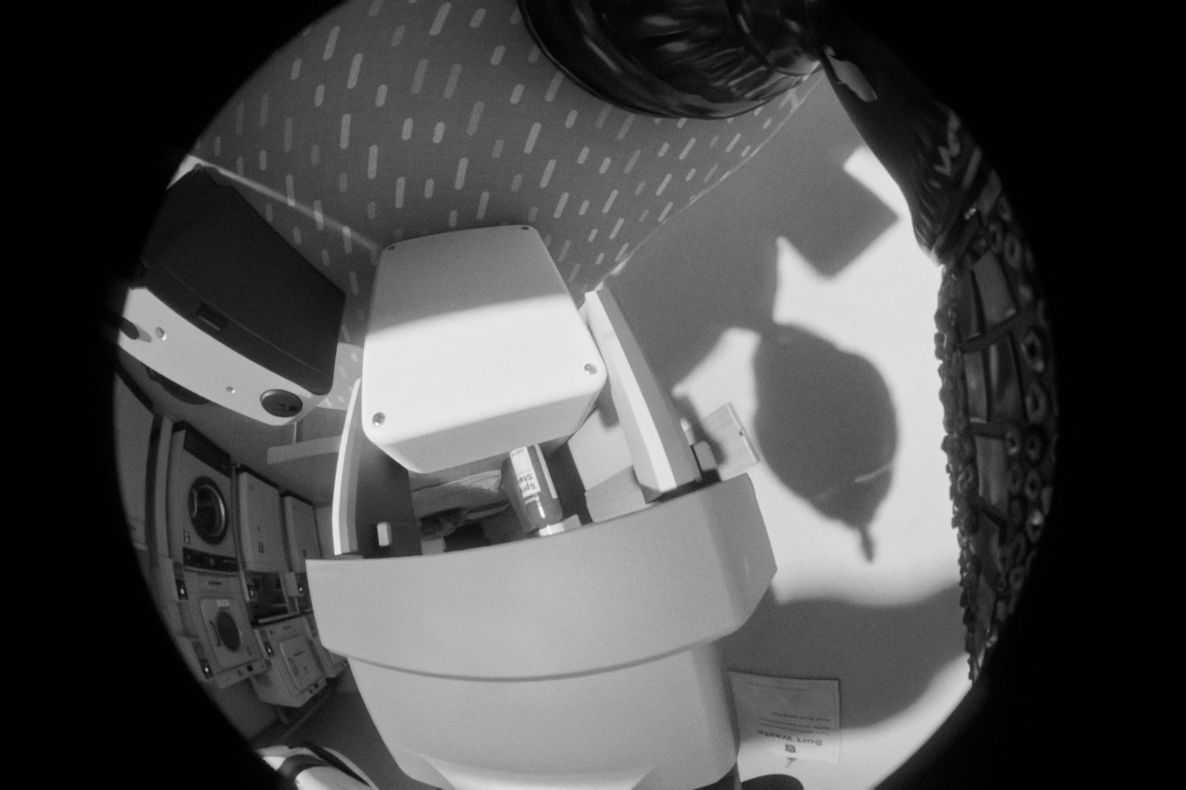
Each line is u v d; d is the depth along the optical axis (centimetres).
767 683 23.6
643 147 8.5
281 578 117.0
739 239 25.0
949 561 7.2
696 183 10.9
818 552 21.5
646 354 6.5
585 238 12.7
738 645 30.2
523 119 6.2
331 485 37.8
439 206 8.2
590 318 8.4
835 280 17.4
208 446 63.0
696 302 32.4
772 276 23.1
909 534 12.3
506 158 7.5
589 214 11.4
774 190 19.3
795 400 23.7
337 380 13.3
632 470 47.0
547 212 10.6
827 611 19.1
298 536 163.6
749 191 21.8
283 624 82.7
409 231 8.5
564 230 11.8
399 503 7.5
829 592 19.4
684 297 33.8
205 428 58.2
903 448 13.8
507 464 61.3
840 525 19.5
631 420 6.2
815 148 13.1
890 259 11.9
